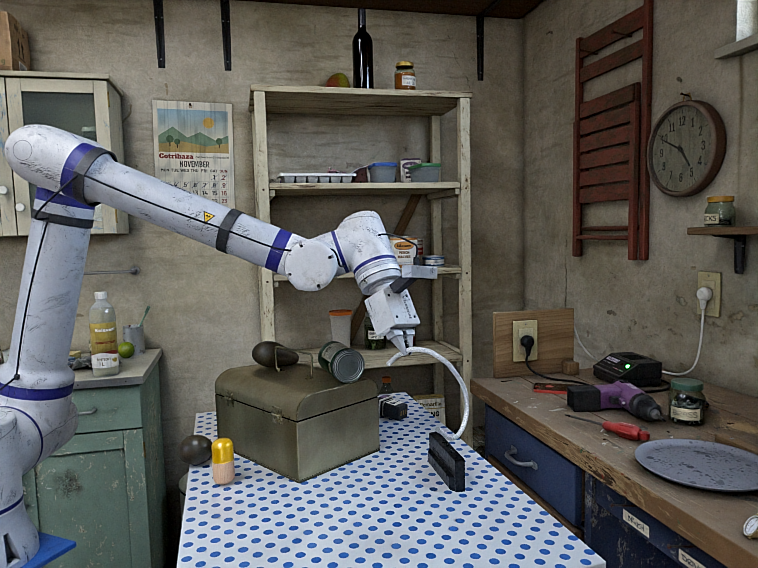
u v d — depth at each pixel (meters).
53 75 1.848
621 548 1.188
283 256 1.119
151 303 2.214
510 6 2.316
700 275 1.574
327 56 2.289
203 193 2.218
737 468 0.982
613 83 1.905
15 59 1.870
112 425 1.800
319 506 1.020
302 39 2.261
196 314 2.256
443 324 2.502
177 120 2.174
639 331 1.836
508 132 2.496
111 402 1.793
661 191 1.664
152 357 2.060
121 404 1.801
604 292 2.004
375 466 1.188
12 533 1.111
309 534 0.927
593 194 1.986
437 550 0.871
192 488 1.106
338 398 1.180
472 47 2.426
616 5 1.872
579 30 2.076
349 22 2.298
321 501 1.039
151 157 2.169
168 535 2.275
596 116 1.949
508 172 2.512
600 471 1.064
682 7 1.601
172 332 2.241
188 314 2.249
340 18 2.288
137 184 1.099
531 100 2.432
